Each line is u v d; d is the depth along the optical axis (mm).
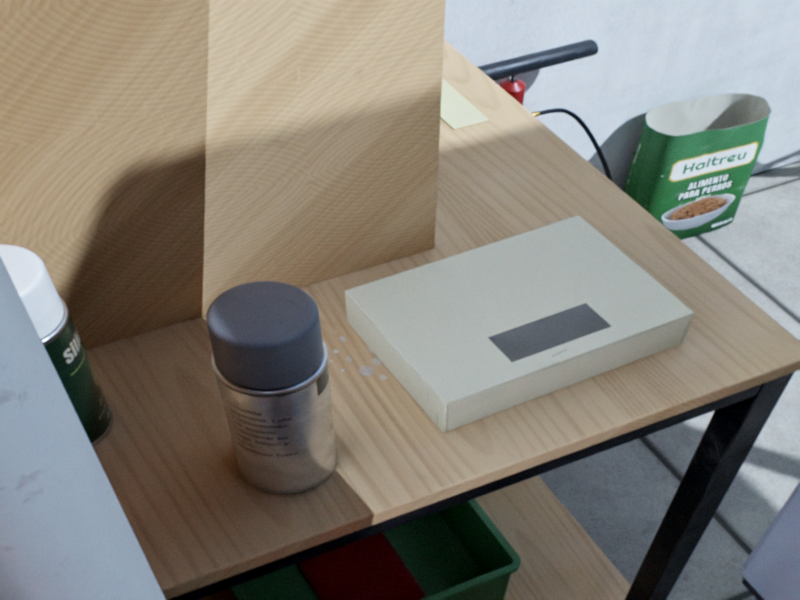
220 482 756
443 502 782
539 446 777
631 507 1687
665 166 1911
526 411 800
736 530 1656
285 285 636
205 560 712
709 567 1612
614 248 863
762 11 1857
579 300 822
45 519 392
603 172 2040
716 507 1064
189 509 740
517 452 773
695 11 1787
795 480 1721
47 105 650
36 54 619
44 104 648
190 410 801
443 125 1050
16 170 679
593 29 1721
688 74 1911
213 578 714
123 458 771
